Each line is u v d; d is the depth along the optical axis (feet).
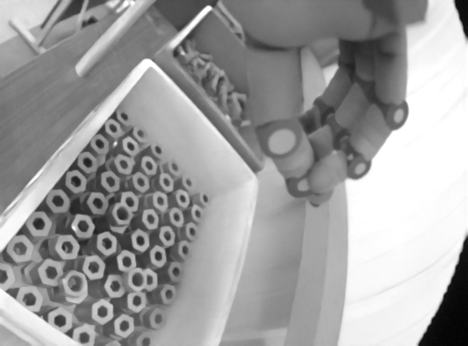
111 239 1.368
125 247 1.474
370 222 1.714
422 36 2.052
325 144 0.458
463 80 1.058
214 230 1.668
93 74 2.088
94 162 1.511
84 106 1.915
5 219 0.896
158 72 1.615
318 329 1.118
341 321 1.318
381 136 0.337
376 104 0.347
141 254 1.534
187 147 1.803
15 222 0.872
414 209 1.354
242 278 2.627
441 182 1.126
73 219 1.325
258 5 0.277
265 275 2.409
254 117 0.438
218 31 2.711
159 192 1.655
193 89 1.774
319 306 1.219
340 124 0.437
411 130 1.818
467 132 0.902
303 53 4.088
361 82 0.393
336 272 1.475
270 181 3.517
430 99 1.666
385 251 1.423
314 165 0.442
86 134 1.162
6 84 1.677
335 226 1.717
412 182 1.523
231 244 1.454
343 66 0.457
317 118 0.513
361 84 0.393
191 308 1.308
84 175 1.483
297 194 0.471
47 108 1.757
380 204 1.766
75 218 1.322
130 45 2.489
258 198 3.466
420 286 0.857
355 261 1.645
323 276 1.360
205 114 1.822
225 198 1.823
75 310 1.271
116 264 1.338
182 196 1.766
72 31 6.307
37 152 1.599
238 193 1.745
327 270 1.395
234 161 1.698
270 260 2.448
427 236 1.067
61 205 1.332
